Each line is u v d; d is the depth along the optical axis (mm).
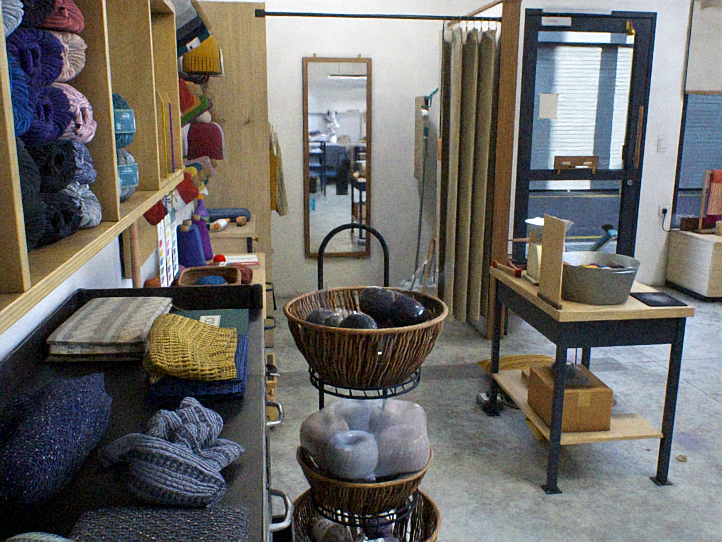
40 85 781
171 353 1031
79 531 653
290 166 5377
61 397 819
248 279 2416
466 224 4301
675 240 5863
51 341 1188
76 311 1351
